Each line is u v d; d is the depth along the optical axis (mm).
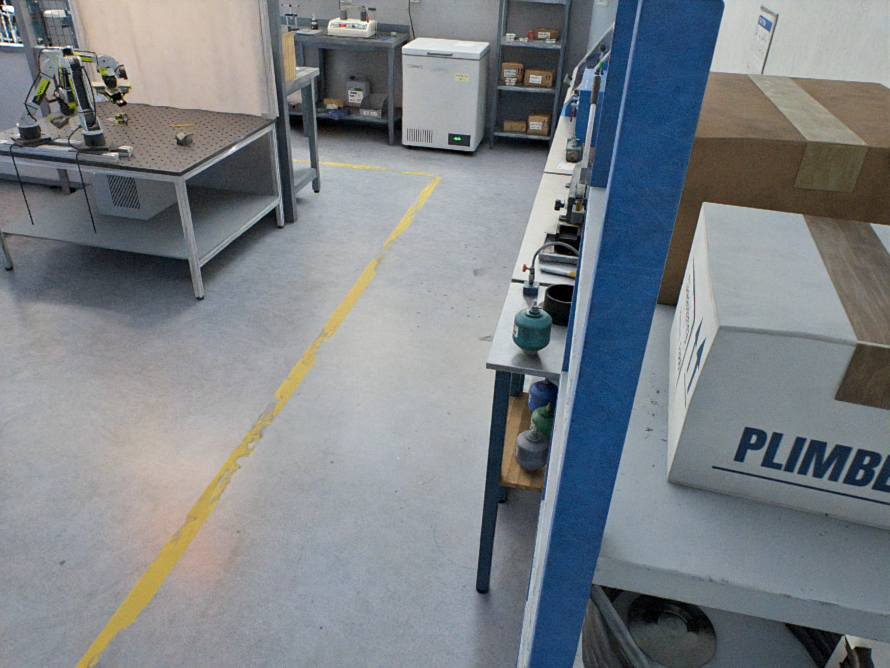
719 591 398
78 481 2508
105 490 2474
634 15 845
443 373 3171
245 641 1985
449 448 2728
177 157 3474
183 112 4227
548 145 6381
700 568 402
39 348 3238
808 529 430
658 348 606
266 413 2879
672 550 412
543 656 464
